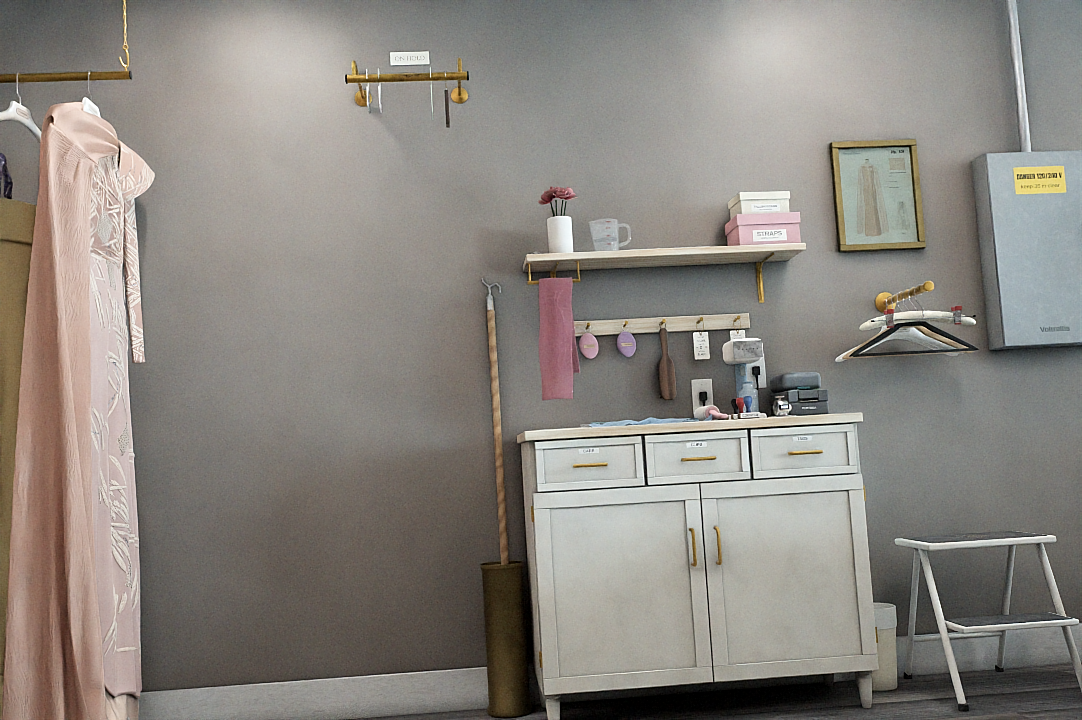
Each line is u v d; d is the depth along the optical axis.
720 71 3.649
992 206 3.567
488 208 3.540
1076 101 3.740
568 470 3.064
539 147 3.574
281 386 3.432
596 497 3.057
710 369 3.547
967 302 3.638
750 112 3.643
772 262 3.598
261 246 3.470
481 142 3.560
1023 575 3.562
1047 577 3.200
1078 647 3.539
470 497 3.445
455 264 3.514
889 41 3.707
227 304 3.443
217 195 3.475
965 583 3.544
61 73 3.043
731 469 3.101
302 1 3.558
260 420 3.416
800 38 3.683
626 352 3.485
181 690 3.306
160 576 3.346
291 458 3.413
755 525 3.091
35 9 3.486
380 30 3.570
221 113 3.501
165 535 3.359
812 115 3.659
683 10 3.659
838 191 3.613
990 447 3.596
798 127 3.651
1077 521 3.595
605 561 3.048
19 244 2.929
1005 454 3.597
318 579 3.383
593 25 3.629
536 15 3.617
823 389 3.330
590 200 3.570
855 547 3.102
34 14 3.485
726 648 3.045
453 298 3.502
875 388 3.584
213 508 3.379
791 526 3.099
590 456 3.073
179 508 3.371
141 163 3.255
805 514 3.106
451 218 3.527
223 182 3.480
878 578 3.523
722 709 3.181
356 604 3.385
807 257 3.610
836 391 3.573
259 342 3.440
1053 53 3.750
